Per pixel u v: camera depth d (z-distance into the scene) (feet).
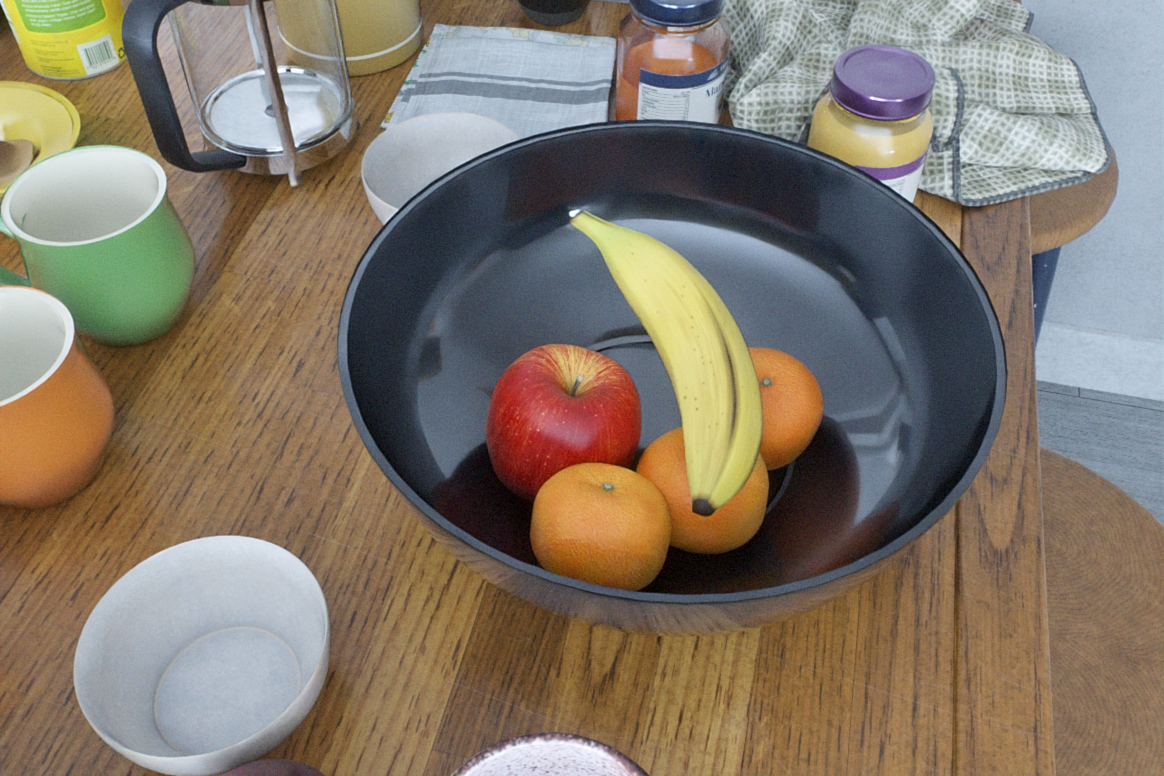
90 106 2.565
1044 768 1.559
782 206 2.034
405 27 2.636
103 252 1.865
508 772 1.374
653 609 1.390
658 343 1.735
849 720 1.602
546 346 1.764
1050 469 2.972
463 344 1.958
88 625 1.517
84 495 1.852
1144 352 5.724
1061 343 5.804
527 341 2.010
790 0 2.424
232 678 1.625
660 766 1.555
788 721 1.600
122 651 1.578
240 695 1.608
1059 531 2.851
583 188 2.063
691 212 2.095
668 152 2.041
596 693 1.626
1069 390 5.987
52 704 1.612
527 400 1.680
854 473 1.799
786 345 2.004
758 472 1.686
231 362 2.049
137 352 2.064
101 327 1.968
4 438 1.654
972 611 1.719
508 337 2.000
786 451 1.792
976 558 1.782
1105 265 5.452
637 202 2.094
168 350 2.068
